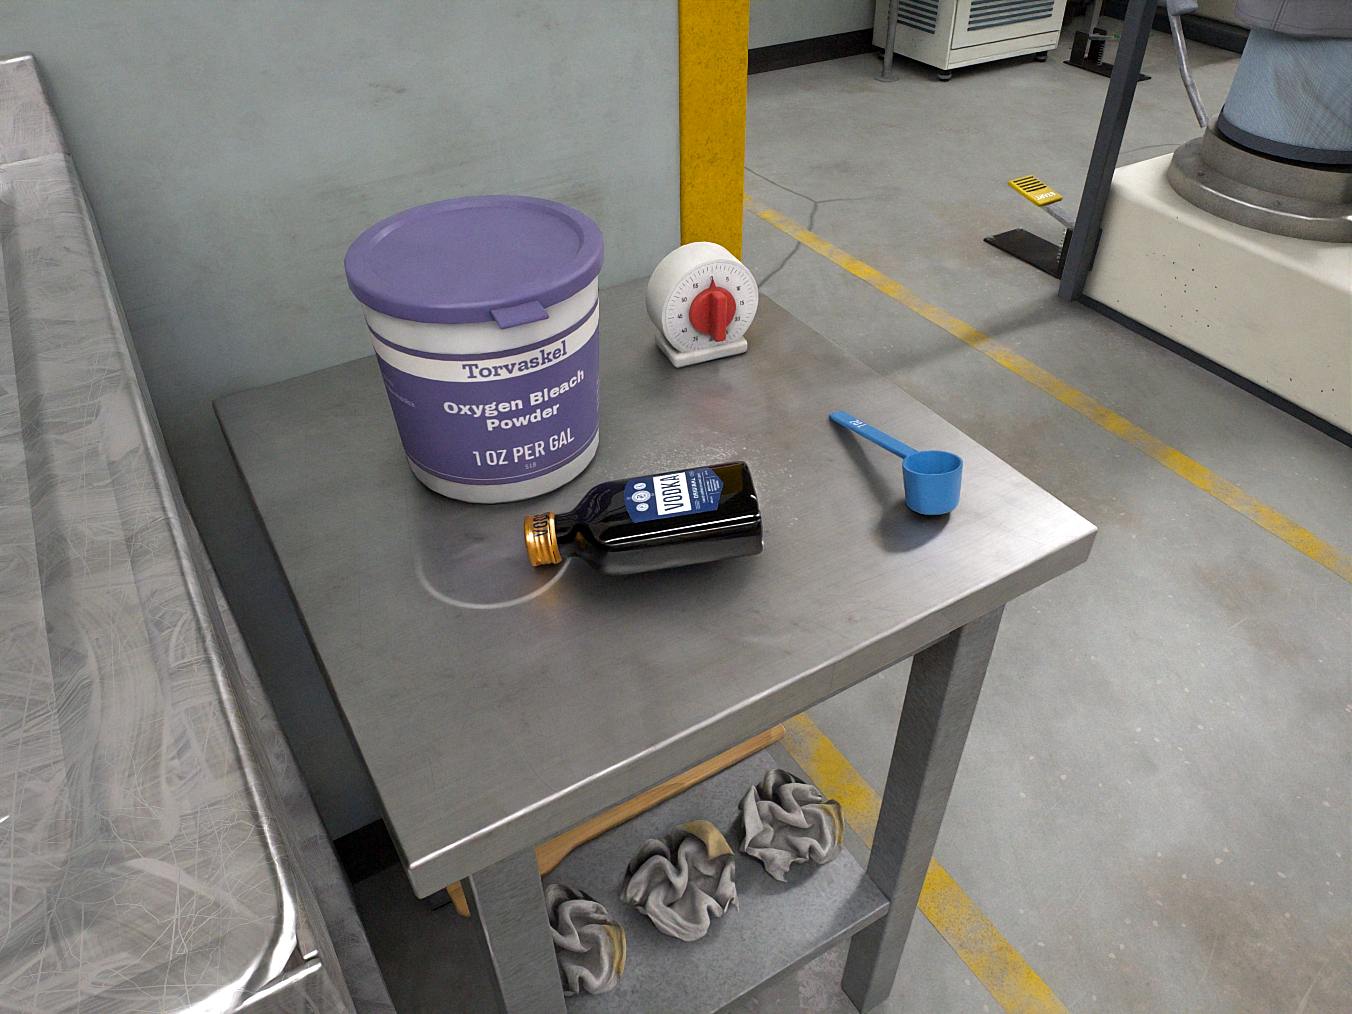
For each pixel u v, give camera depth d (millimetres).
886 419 721
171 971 211
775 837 954
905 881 891
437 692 529
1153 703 1394
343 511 648
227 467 814
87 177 644
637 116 831
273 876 228
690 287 740
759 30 3657
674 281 734
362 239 608
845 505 645
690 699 523
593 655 548
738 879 928
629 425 719
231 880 227
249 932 217
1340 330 1780
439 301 543
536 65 762
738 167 906
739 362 784
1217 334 2003
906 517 635
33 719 274
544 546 585
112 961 213
